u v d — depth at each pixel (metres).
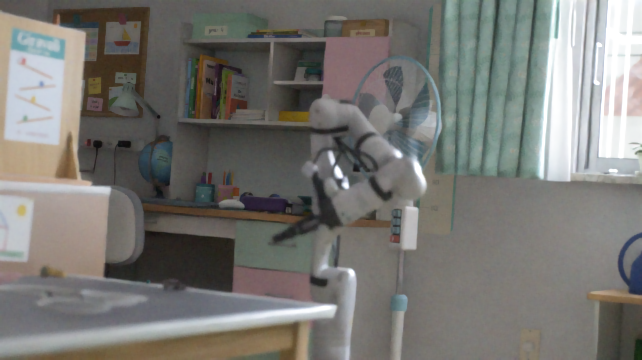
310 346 3.948
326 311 2.404
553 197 4.167
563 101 3.953
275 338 2.327
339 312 2.756
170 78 5.041
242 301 2.377
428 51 4.437
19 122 2.765
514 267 4.227
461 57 3.918
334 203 2.496
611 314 3.860
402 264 3.741
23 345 1.614
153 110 4.921
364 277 4.132
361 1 4.593
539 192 4.194
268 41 4.498
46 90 2.842
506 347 4.227
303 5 4.725
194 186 4.822
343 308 2.760
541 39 3.803
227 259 4.771
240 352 2.213
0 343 1.577
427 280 4.394
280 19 4.776
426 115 3.740
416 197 2.518
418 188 2.507
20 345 1.609
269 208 4.344
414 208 3.737
